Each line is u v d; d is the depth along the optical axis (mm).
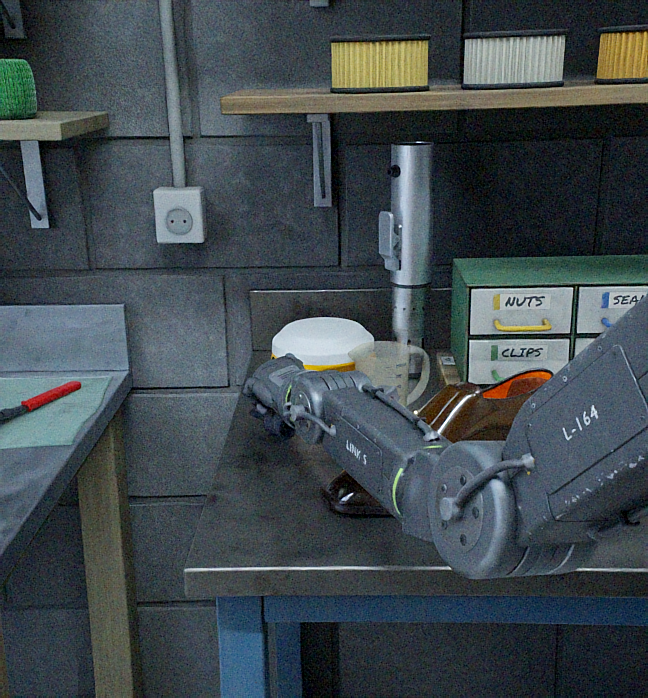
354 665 1677
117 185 1423
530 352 1159
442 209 1425
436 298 1445
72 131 1204
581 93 1130
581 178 1408
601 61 1180
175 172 1393
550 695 1687
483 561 606
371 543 887
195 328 1490
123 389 1445
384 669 1678
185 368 1512
